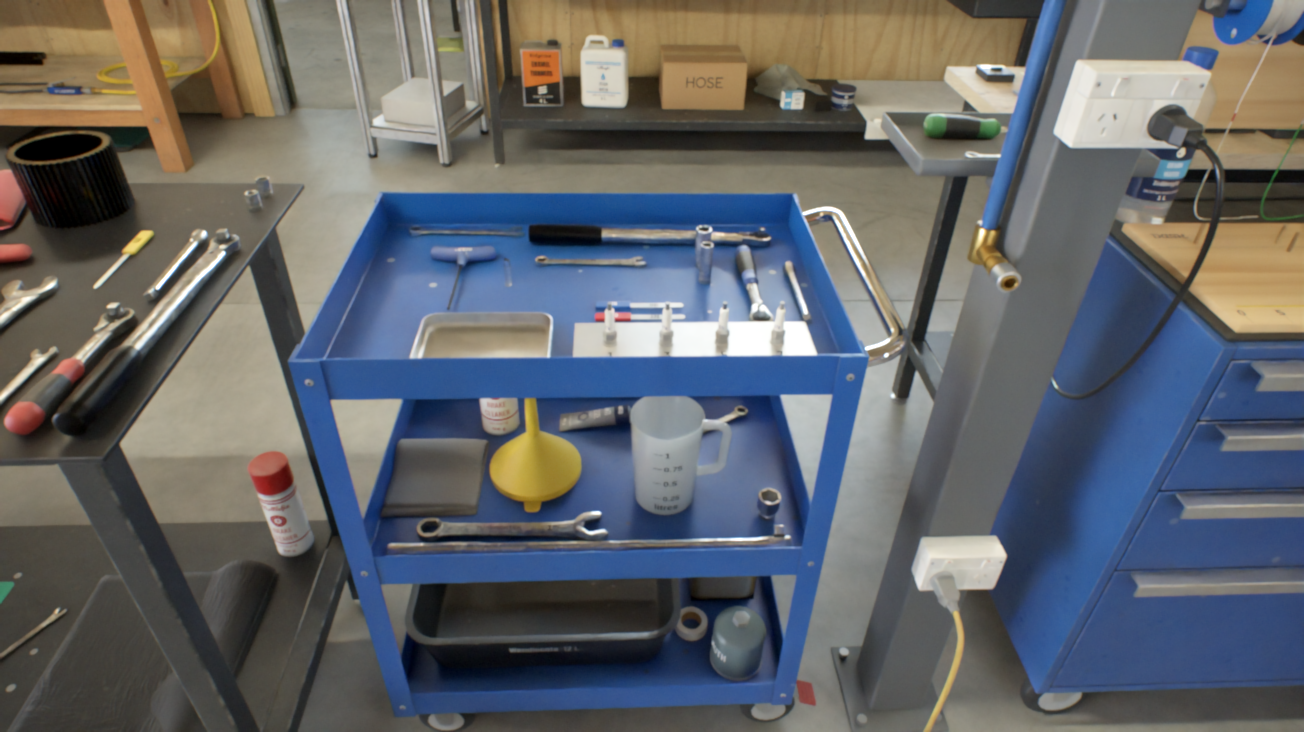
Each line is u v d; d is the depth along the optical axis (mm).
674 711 1501
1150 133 804
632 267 1219
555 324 1088
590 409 1475
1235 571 1205
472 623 1490
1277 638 1320
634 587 1565
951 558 1188
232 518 1855
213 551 1499
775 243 1293
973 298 1054
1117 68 782
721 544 1204
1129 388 1128
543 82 3470
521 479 1280
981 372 1038
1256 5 1051
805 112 3550
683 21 3809
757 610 1534
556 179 3438
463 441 1361
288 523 1448
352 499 1045
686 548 1201
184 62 3710
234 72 3846
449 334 1057
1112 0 773
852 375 963
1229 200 1289
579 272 1203
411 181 3384
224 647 1305
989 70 1710
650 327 1034
